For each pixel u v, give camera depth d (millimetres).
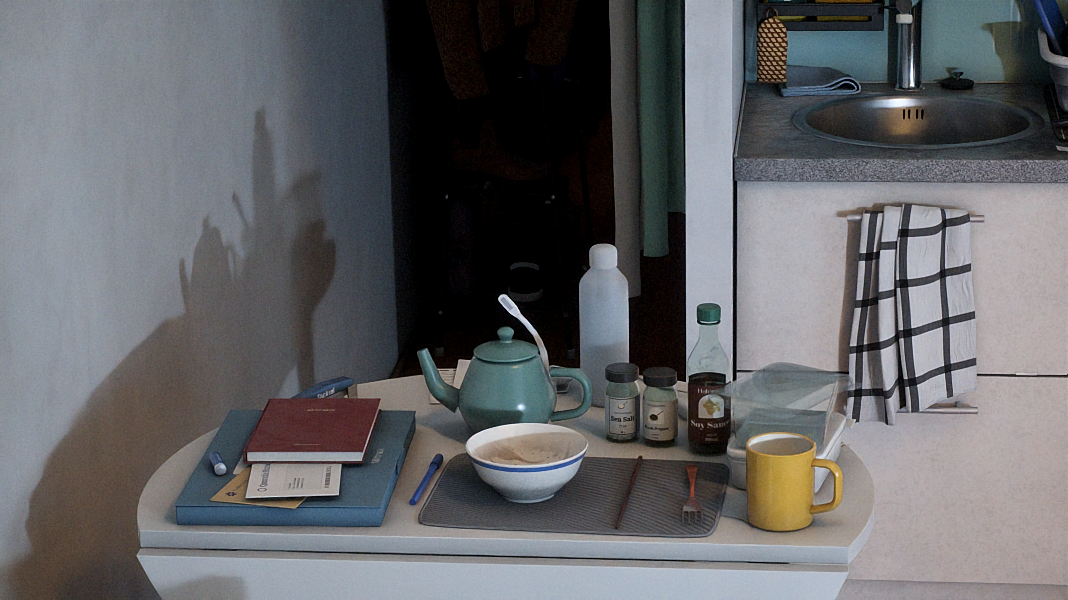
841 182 3948
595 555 2801
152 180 3607
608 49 5683
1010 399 4024
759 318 4031
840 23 4358
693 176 3921
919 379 3936
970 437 4051
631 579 2779
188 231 3819
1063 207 3919
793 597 2763
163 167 3667
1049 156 3904
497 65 6100
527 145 5835
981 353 4006
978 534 4099
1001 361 4006
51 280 3133
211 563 2833
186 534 2851
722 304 3979
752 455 2796
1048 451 4043
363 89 5293
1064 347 3987
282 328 4508
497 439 2976
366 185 5342
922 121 4364
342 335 5087
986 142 3996
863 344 3982
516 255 5814
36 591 3088
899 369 3969
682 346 5892
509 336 3096
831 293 4005
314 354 4802
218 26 3996
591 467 3016
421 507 2907
